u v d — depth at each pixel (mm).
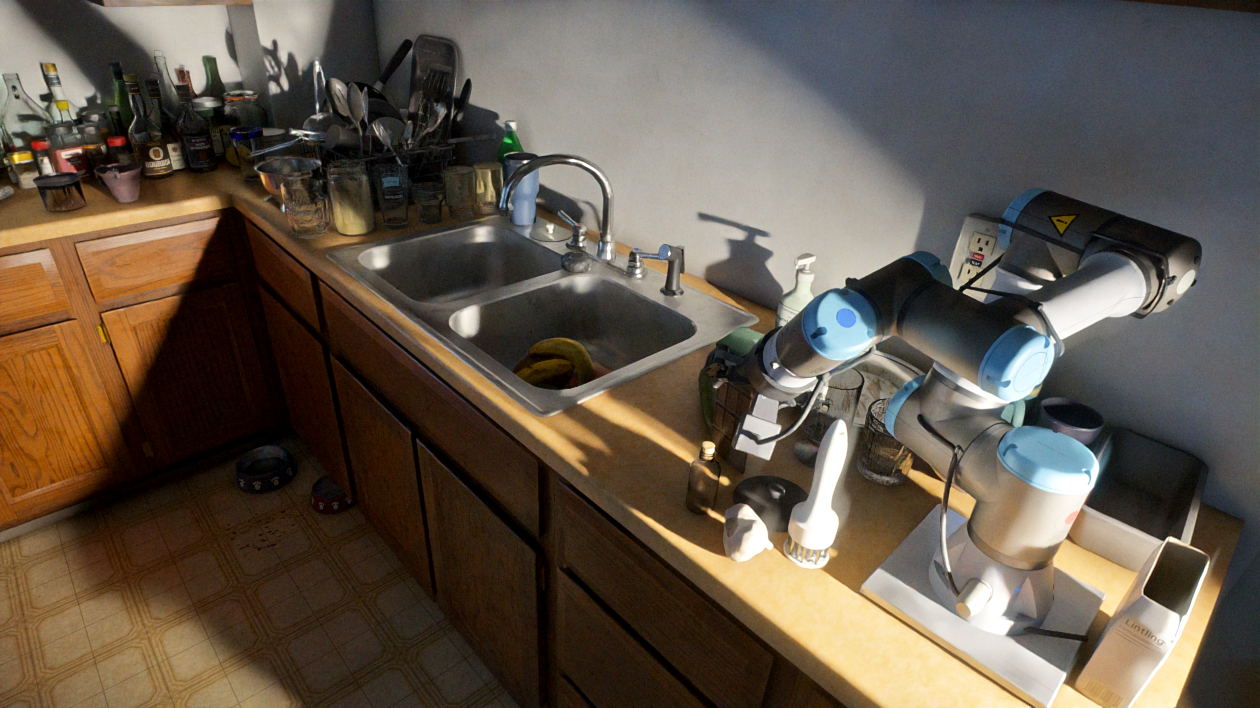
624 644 1030
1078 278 600
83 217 1698
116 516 2055
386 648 1721
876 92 1124
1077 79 913
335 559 1962
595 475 946
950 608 755
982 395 735
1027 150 986
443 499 1429
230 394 2148
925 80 1060
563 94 1704
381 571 1934
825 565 824
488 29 1847
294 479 2244
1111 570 837
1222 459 925
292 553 1972
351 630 1761
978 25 981
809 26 1173
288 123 2247
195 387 2064
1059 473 647
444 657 1708
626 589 969
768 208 1358
